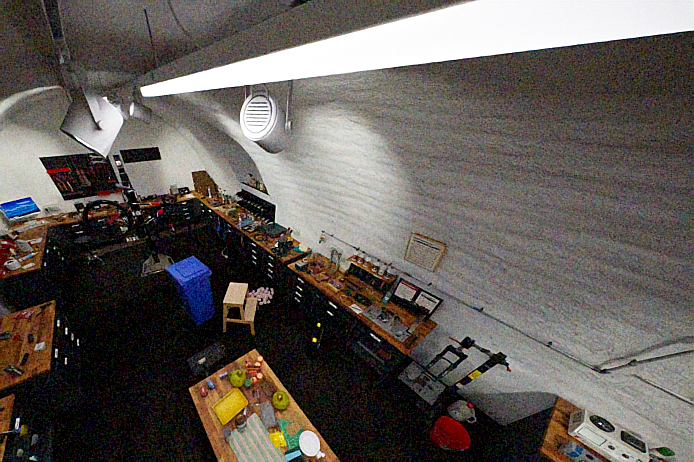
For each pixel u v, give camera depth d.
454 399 2.659
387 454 2.239
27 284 3.445
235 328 3.505
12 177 4.368
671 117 0.565
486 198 1.338
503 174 1.114
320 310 3.244
